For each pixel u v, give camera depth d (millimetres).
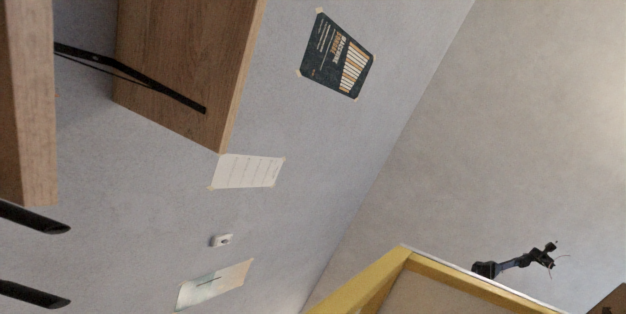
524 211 2445
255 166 1091
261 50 815
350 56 1134
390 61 1391
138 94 605
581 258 2705
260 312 2089
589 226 2527
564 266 2752
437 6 1422
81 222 716
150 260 967
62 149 596
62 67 523
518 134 2118
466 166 2238
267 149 1086
